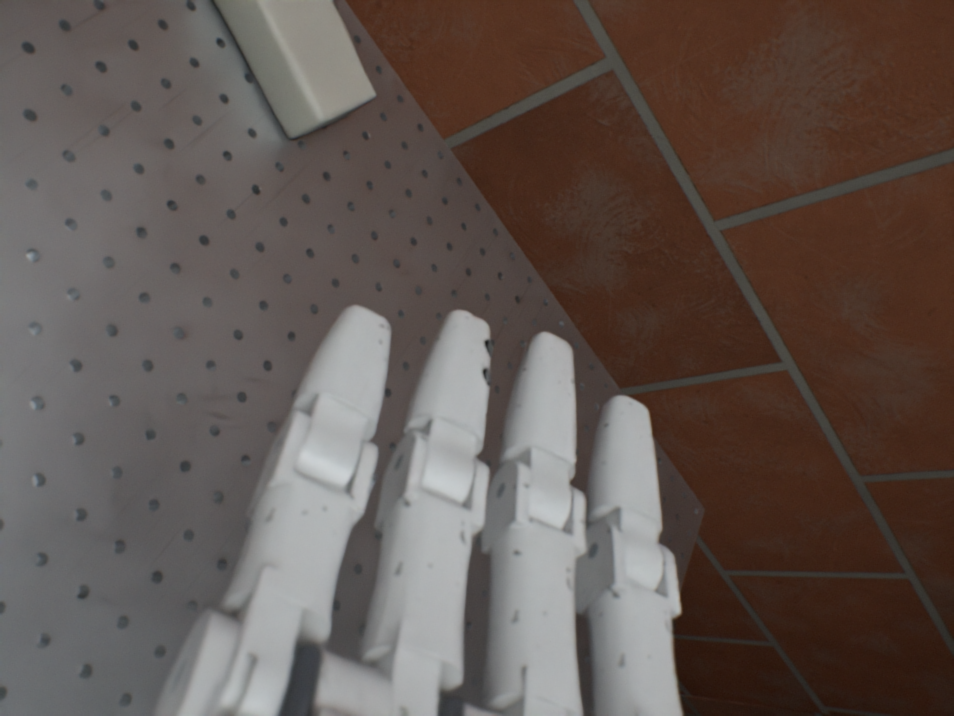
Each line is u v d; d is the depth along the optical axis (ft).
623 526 0.483
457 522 0.410
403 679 0.336
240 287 1.550
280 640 0.318
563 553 0.436
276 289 1.607
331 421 0.413
